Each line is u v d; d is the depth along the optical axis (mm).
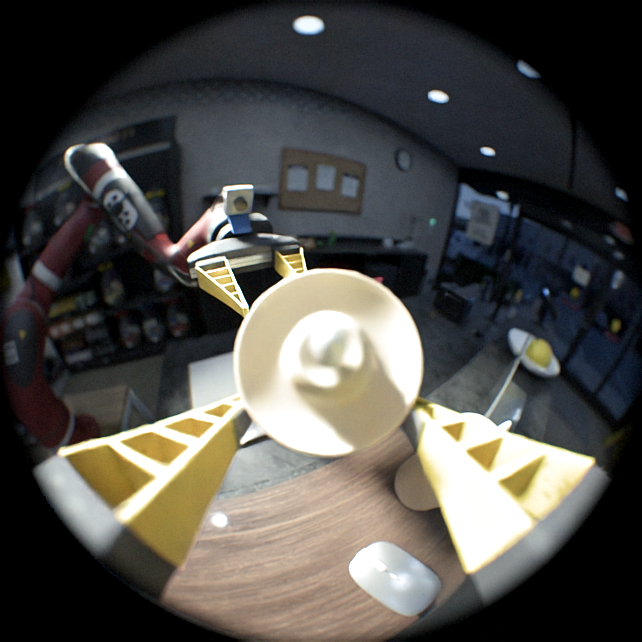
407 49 353
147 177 962
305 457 344
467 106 762
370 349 61
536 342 302
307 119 1336
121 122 474
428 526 121
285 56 554
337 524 135
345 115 1418
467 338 767
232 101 924
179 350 550
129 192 199
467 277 3434
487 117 762
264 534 117
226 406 69
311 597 58
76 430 164
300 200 1858
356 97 1194
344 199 2065
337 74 815
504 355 403
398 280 2556
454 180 2631
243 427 66
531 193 1509
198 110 842
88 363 1088
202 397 421
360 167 1894
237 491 155
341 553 105
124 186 194
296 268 209
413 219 2476
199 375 477
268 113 1155
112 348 1246
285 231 1998
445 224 3146
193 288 1817
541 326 604
